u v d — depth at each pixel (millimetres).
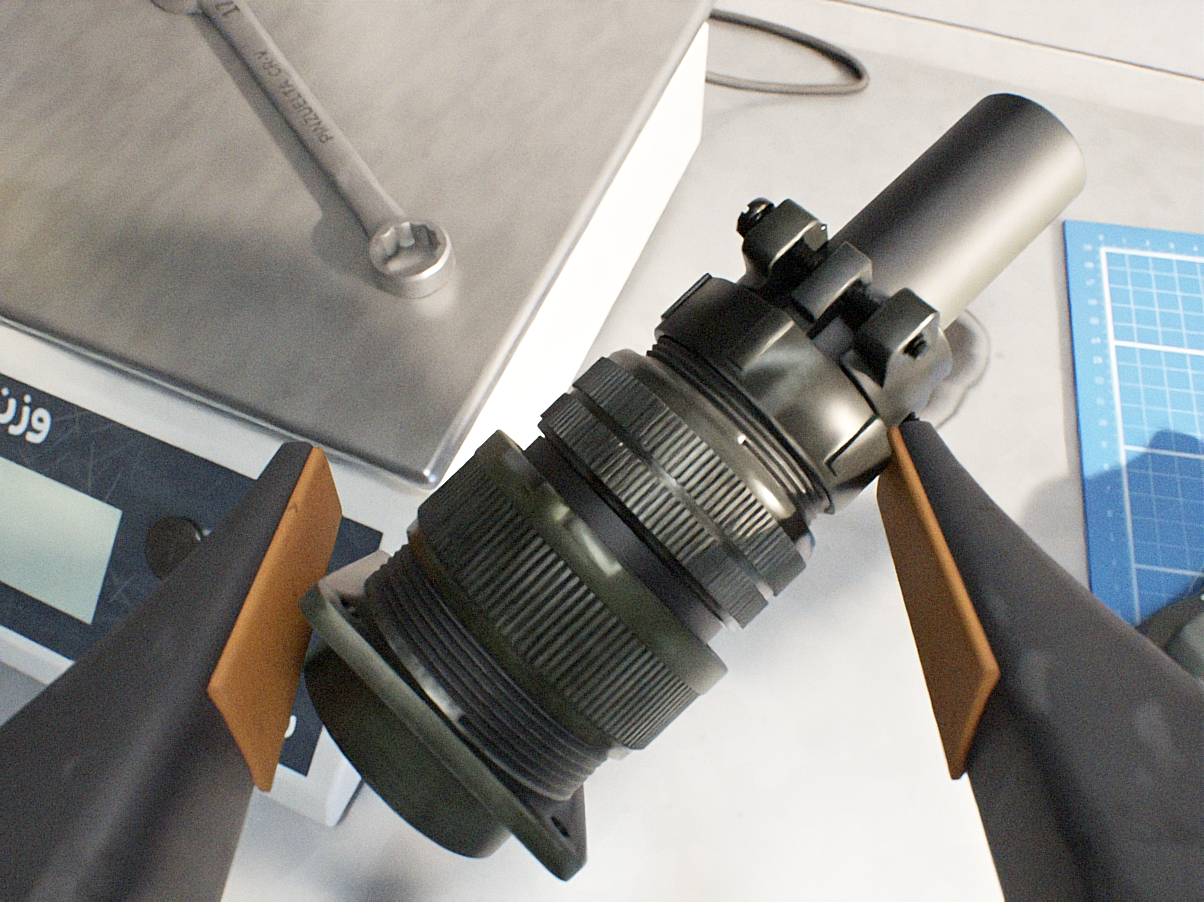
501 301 305
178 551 307
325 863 319
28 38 374
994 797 75
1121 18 440
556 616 85
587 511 89
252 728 82
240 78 359
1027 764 69
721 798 325
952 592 82
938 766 327
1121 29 444
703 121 476
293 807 312
